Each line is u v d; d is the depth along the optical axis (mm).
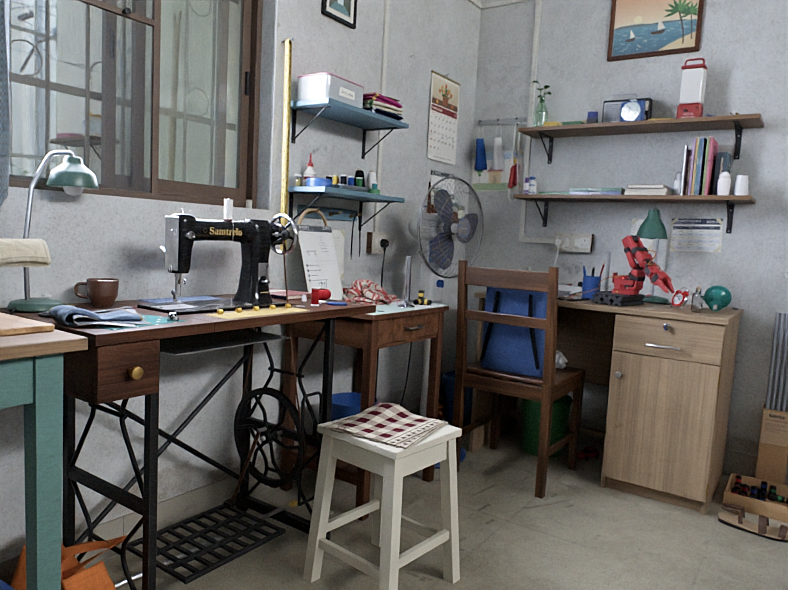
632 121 2659
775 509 2276
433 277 2657
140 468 1838
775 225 2563
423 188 2986
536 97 3127
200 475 2029
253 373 2179
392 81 2690
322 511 1692
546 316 2279
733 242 2655
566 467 2702
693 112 2585
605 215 2959
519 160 3195
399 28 2694
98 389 1197
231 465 2137
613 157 2924
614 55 2889
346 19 2386
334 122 2402
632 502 2366
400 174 2812
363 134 2553
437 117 3010
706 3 2668
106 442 1739
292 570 1764
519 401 3263
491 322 2423
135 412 1806
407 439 1581
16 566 1418
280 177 2193
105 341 1197
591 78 2965
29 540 1047
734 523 2189
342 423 1673
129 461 1805
